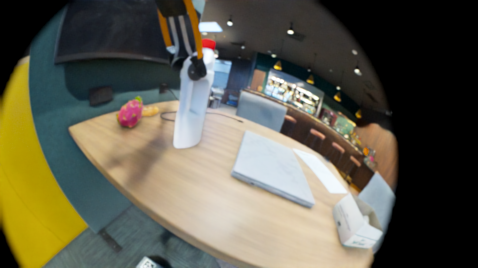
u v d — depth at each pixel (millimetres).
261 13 1166
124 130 365
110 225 747
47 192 353
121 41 310
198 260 683
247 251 134
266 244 142
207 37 3475
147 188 200
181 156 292
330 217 179
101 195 637
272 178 247
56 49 118
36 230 258
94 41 220
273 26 1475
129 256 611
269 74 3718
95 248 567
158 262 629
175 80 813
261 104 910
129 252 634
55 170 335
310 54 1767
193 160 287
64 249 441
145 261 505
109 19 196
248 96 935
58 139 317
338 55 871
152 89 682
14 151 144
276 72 3527
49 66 149
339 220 151
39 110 194
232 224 169
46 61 125
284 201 218
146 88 639
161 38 453
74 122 364
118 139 314
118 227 756
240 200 209
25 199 214
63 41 120
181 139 306
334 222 165
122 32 283
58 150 331
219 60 6294
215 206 193
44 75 150
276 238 150
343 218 140
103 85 410
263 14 1174
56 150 321
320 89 2954
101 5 118
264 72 3656
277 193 228
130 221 823
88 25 152
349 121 2555
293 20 889
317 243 131
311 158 467
